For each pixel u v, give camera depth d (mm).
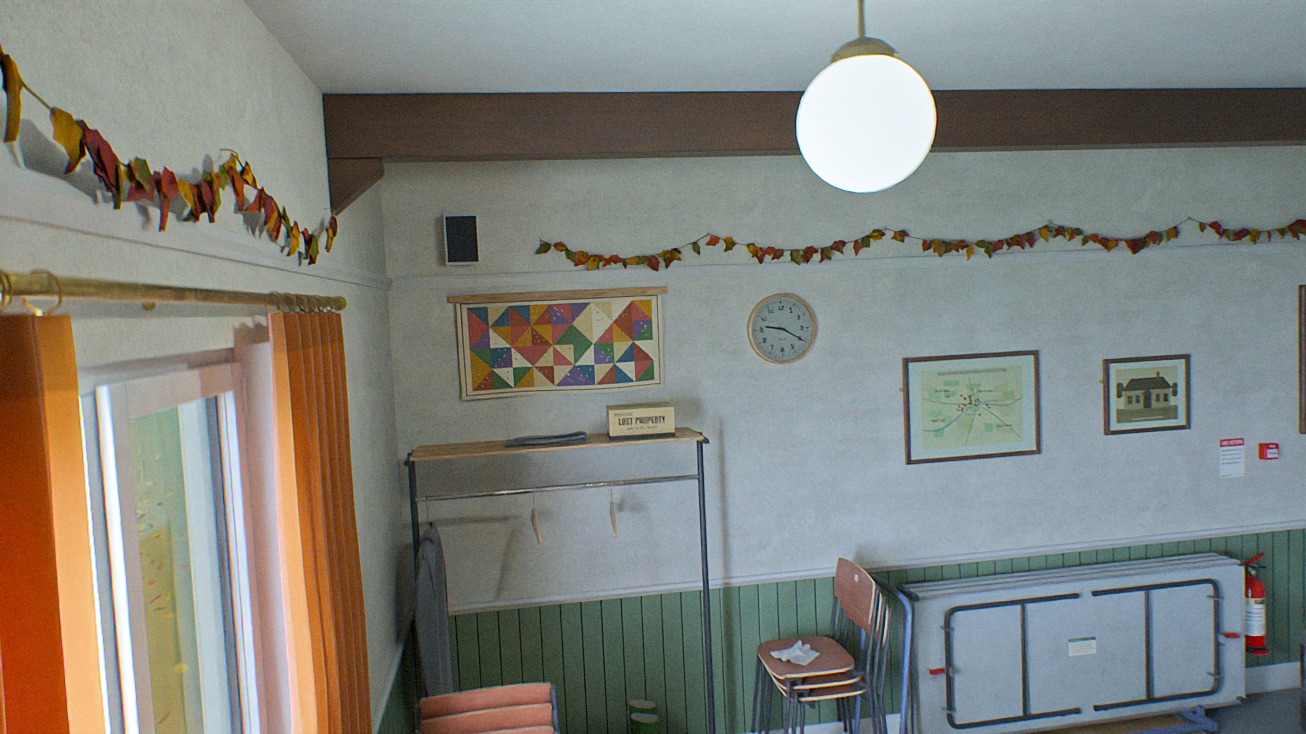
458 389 3958
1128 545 4557
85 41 1132
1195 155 4517
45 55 1029
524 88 2716
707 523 4186
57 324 868
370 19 2025
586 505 4084
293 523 1727
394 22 2053
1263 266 4618
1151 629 4379
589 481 4080
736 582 4199
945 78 2841
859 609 3805
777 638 4269
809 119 1754
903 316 4296
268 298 1633
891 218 4259
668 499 4148
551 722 2624
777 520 4244
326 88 2607
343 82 2550
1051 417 4459
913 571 4370
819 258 4209
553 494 4055
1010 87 3011
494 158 2812
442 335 3934
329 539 2006
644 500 4129
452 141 2728
